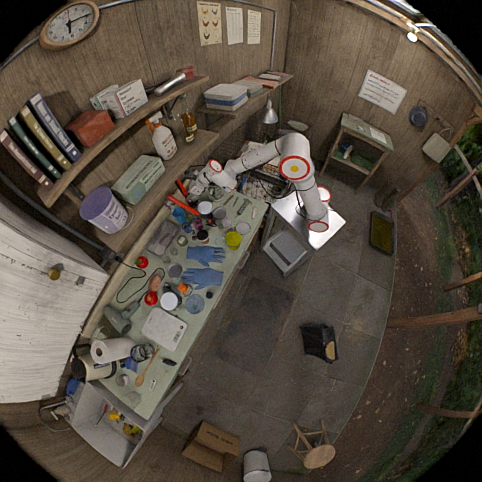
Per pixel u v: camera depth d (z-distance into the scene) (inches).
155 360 28.86
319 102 67.20
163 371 28.01
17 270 7.82
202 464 30.24
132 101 14.99
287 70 59.35
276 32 35.76
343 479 24.16
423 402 35.98
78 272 14.95
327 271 70.13
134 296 34.14
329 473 29.03
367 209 83.74
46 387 10.34
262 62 42.52
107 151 20.53
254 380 53.62
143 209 23.89
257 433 44.04
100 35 7.38
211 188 39.94
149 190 25.39
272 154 28.06
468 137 56.45
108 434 24.13
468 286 63.32
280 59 51.28
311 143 91.00
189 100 29.35
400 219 81.35
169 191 39.39
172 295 30.19
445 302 58.57
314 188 26.65
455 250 71.79
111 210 19.52
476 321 42.29
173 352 29.69
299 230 40.99
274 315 63.27
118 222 21.53
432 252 72.03
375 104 52.01
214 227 40.78
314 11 25.99
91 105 14.14
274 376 54.04
